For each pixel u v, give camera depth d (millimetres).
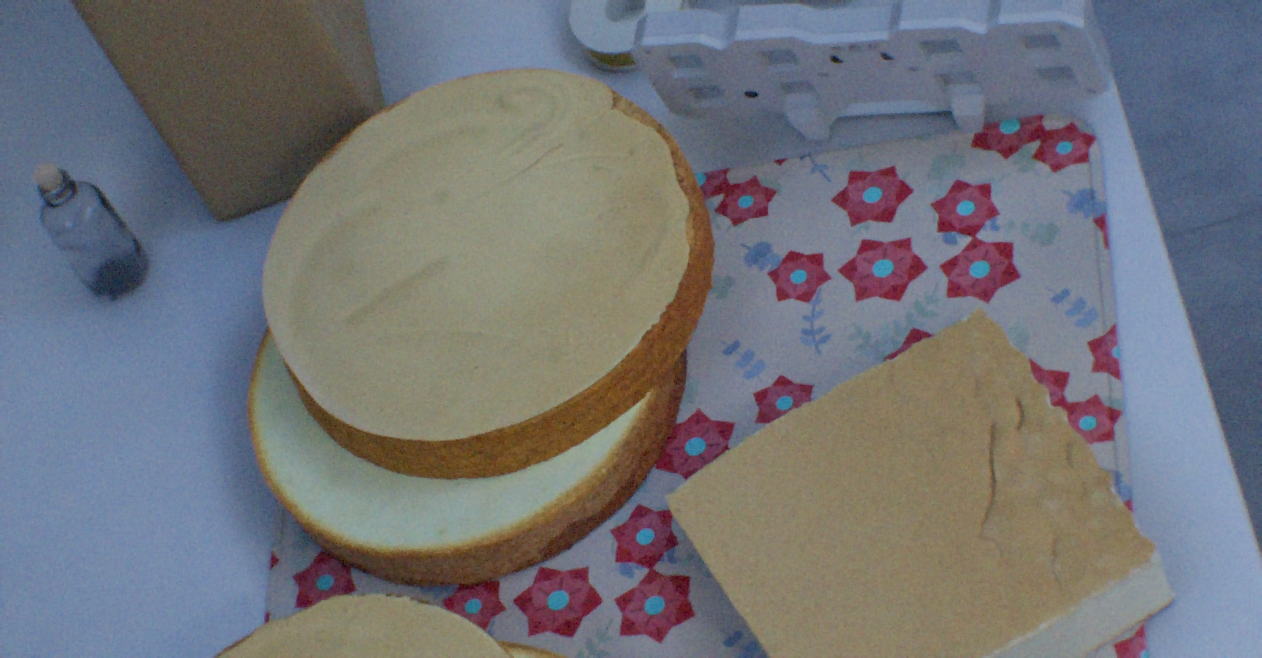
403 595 1616
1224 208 2522
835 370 1617
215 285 1778
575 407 1566
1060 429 1507
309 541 1654
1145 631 1482
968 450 1515
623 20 1803
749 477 1544
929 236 1649
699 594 1564
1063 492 1485
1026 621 1452
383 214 1668
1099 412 1556
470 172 1666
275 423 1657
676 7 1772
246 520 1676
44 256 1830
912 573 1485
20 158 1882
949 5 1598
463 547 1576
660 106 1757
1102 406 1558
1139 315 1584
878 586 1486
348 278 1649
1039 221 1633
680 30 1647
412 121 1699
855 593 1488
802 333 1637
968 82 1659
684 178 1624
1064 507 1480
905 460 1523
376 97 1801
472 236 1640
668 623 1559
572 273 1606
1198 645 1470
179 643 1643
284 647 1527
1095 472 1487
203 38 1685
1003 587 1466
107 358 1771
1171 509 1515
